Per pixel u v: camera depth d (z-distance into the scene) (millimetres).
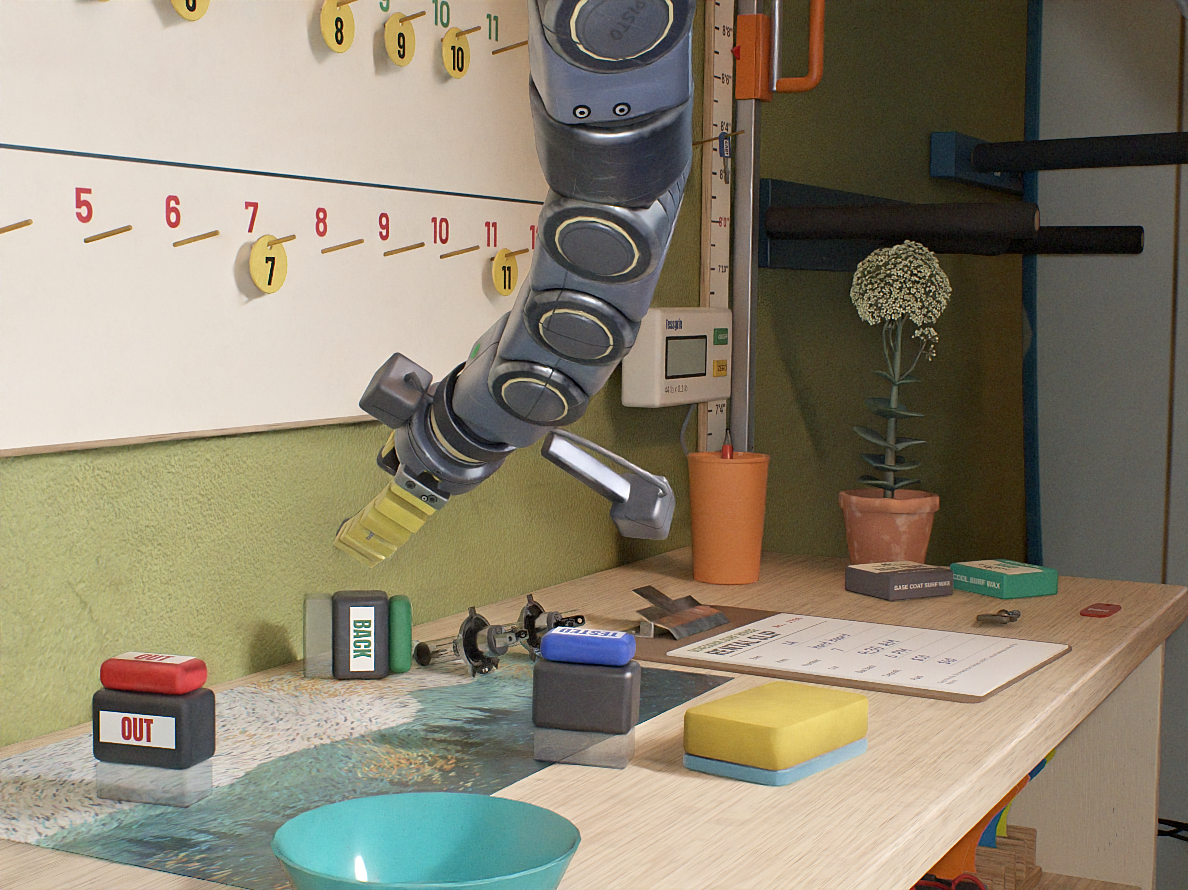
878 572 1586
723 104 1916
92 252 1071
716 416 1942
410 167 1375
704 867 836
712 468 1640
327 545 1328
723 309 1823
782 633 1392
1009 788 1078
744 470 1638
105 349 1086
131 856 839
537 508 1616
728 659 1289
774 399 2129
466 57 1412
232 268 1190
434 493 821
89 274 1070
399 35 1326
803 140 2171
